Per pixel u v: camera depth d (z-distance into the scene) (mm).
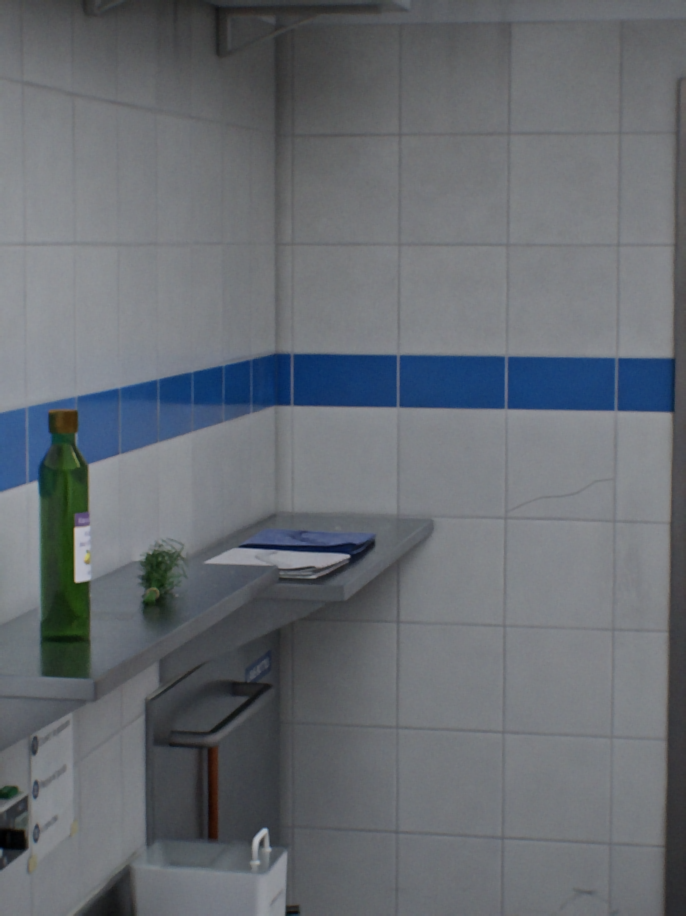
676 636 4107
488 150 4102
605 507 4122
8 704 2503
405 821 4251
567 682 4166
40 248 2885
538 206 4094
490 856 4226
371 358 4180
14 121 2779
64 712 2492
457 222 4125
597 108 4057
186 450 3602
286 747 4283
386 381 4179
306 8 3706
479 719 4205
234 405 3905
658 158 4044
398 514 4198
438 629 4204
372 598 4223
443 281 4140
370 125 4139
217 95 3746
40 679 2432
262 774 4121
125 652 2578
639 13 4027
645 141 4046
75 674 2447
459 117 4106
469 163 4111
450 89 4105
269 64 4108
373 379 4183
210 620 2894
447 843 4239
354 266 4170
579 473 4125
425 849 4249
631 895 4181
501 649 4184
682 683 4113
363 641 4234
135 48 3278
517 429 4140
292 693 4270
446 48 4099
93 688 2421
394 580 4211
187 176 3573
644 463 4101
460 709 4210
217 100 3747
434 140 4119
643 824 4164
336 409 4202
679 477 4079
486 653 4191
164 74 3431
